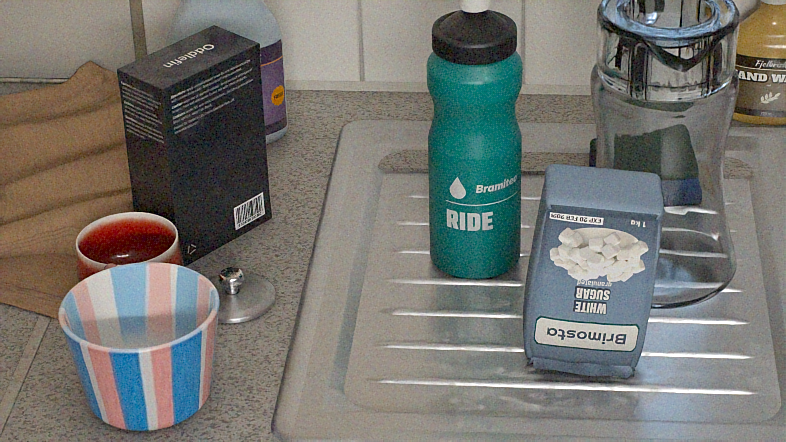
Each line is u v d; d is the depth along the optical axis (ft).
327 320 4.714
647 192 4.305
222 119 4.871
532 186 5.304
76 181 5.207
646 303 4.377
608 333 4.411
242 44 4.876
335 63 5.792
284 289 4.855
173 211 4.858
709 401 4.420
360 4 5.687
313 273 4.893
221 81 4.820
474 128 4.657
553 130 5.537
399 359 4.597
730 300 4.783
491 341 4.653
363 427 4.333
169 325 4.520
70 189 5.189
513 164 4.747
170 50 4.856
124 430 4.358
